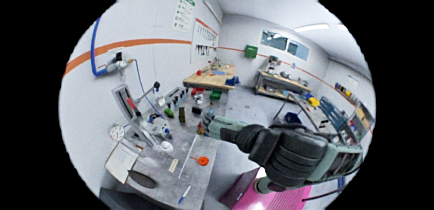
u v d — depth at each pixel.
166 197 0.228
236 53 2.735
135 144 0.425
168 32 0.582
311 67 2.266
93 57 0.105
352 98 0.754
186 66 1.237
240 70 3.118
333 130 0.715
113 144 0.351
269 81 3.156
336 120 1.344
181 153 0.459
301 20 0.728
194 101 0.915
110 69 0.244
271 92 2.963
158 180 0.300
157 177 0.313
